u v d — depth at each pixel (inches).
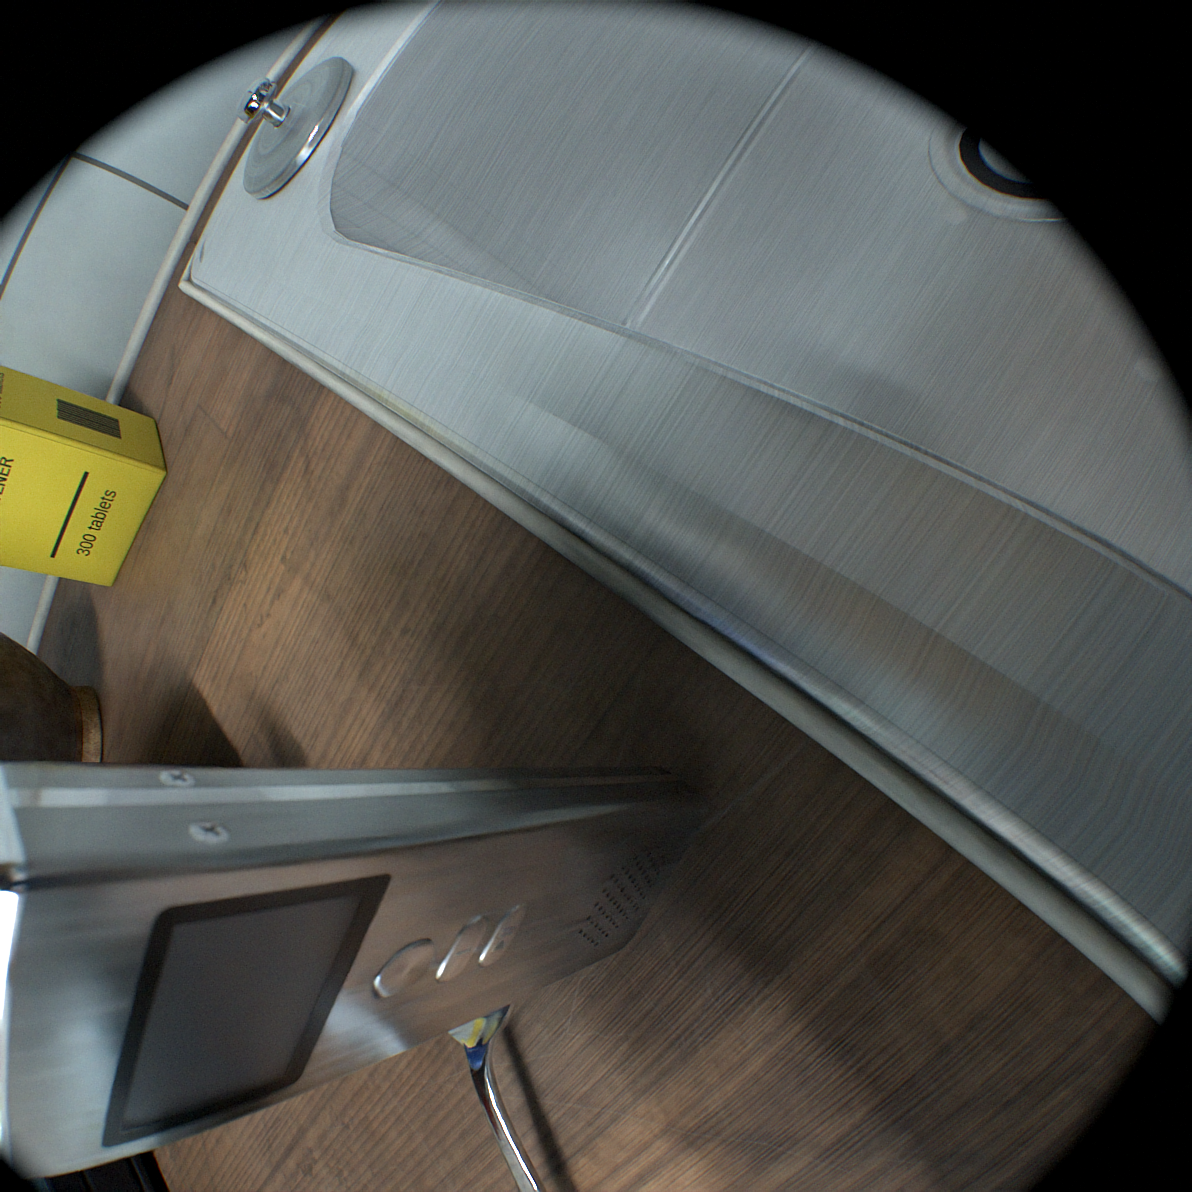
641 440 4.25
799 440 3.58
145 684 9.40
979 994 2.82
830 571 3.41
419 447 5.71
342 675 6.21
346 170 7.95
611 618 4.36
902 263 9.33
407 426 5.82
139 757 9.30
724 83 10.11
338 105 7.75
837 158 10.06
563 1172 4.12
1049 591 2.75
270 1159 6.32
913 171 9.20
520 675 4.81
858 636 3.24
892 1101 2.98
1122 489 7.34
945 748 2.93
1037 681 2.76
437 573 5.51
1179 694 2.37
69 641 12.45
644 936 3.97
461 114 8.39
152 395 10.94
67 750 9.81
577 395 4.63
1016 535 2.86
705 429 3.96
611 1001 4.06
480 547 5.22
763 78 10.39
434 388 5.56
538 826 2.32
